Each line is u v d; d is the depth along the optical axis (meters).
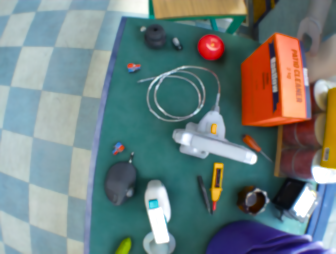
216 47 0.611
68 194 1.177
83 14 1.281
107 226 0.611
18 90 1.205
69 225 1.157
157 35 0.585
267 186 0.657
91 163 0.625
